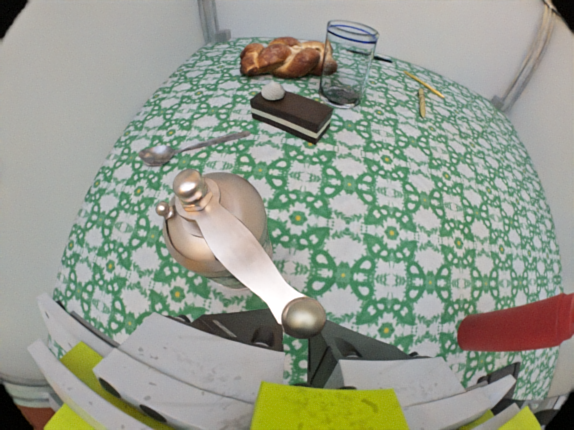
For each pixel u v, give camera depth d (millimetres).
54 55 112
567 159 209
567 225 216
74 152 229
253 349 53
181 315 62
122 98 308
